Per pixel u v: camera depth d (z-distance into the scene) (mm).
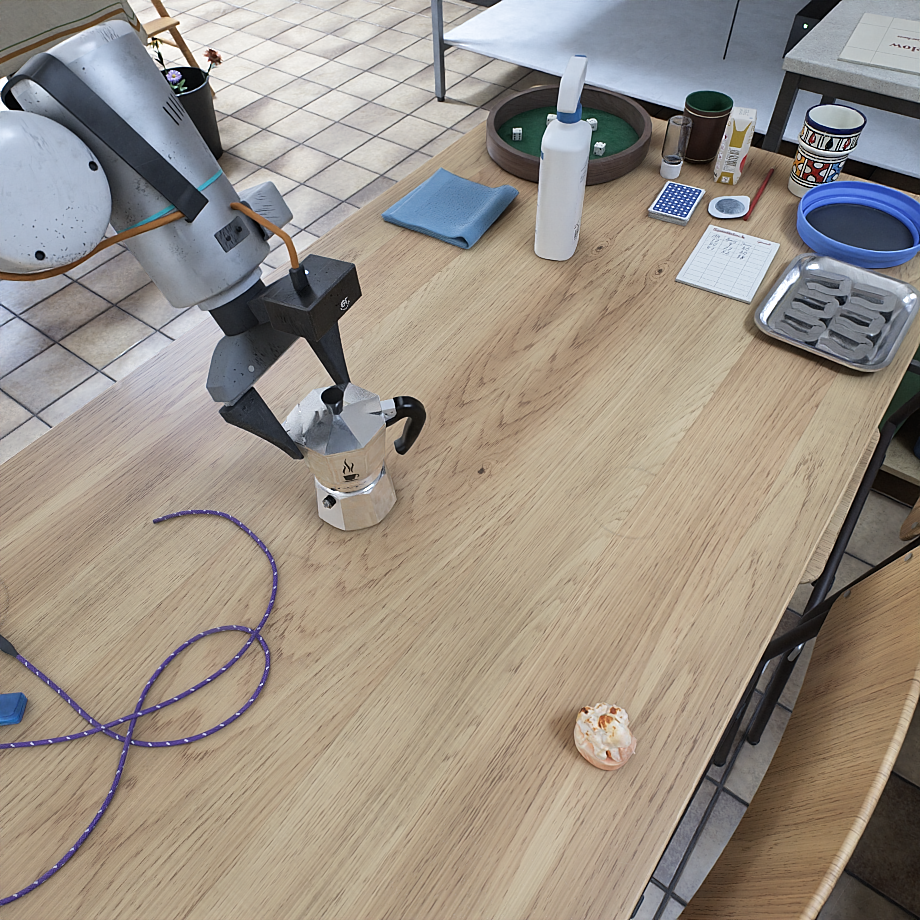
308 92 3017
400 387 893
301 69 3157
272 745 626
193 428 861
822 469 793
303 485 802
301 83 3072
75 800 603
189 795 603
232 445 842
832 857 502
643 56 2613
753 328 939
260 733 633
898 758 1300
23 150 467
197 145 547
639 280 1008
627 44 2681
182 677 667
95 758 624
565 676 656
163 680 666
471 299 994
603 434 835
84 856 577
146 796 603
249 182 2590
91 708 652
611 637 679
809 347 888
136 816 594
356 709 644
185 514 780
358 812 591
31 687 666
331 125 2837
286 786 605
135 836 585
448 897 551
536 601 704
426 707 643
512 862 564
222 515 775
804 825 573
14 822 594
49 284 2252
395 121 2837
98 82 490
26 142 468
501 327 956
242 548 753
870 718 598
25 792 609
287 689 657
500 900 549
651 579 715
